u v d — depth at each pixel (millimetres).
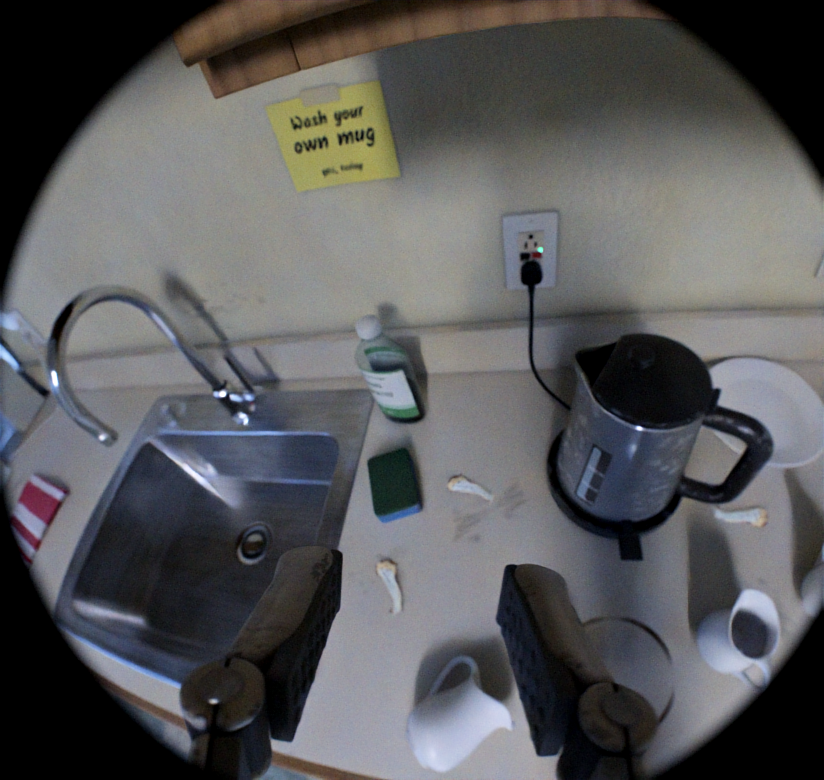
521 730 373
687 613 407
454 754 327
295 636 59
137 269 610
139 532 719
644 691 370
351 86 380
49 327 761
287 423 703
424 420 651
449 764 325
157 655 480
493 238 508
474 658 427
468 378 689
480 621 451
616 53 326
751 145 364
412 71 365
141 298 512
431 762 324
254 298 640
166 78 373
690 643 388
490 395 657
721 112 347
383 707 410
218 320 692
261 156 449
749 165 382
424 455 609
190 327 715
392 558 519
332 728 403
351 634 467
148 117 410
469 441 609
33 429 873
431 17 107
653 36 305
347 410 695
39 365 872
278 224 524
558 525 504
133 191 494
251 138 432
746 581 410
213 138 433
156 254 582
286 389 763
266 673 55
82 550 611
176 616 683
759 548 428
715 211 434
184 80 377
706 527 460
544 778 338
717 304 540
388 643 454
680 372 351
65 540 634
